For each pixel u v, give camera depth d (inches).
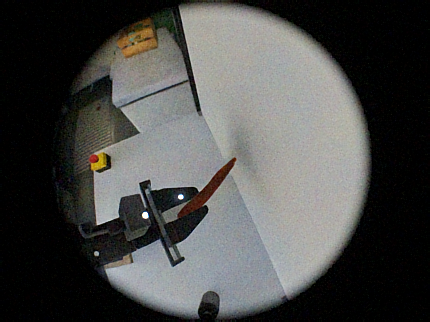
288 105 4.68
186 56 17.33
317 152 4.20
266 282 15.64
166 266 17.44
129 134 67.83
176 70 31.41
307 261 7.08
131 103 32.05
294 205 6.78
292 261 9.43
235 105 9.42
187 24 11.94
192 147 24.43
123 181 23.03
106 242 6.45
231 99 9.68
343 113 2.88
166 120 41.13
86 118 76.82
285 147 5.84
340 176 3.60
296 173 5.73
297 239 7.61
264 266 16.46
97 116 76.02
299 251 7.80
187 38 14.34
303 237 6.84
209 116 20.66
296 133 4.85
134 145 25.79
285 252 10.35
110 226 5.48
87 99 85.61
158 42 39.19
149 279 16.83
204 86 16.12
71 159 65.91
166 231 8.14
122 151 25.53
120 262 17.32
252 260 16.91
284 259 11.15
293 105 4.45
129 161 24.50
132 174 23.40
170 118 41.06
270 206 10.23
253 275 16.17
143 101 32.84
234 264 16.93
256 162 9.72
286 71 4.09
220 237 18.43
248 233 18.30
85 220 52.15
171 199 9.71
